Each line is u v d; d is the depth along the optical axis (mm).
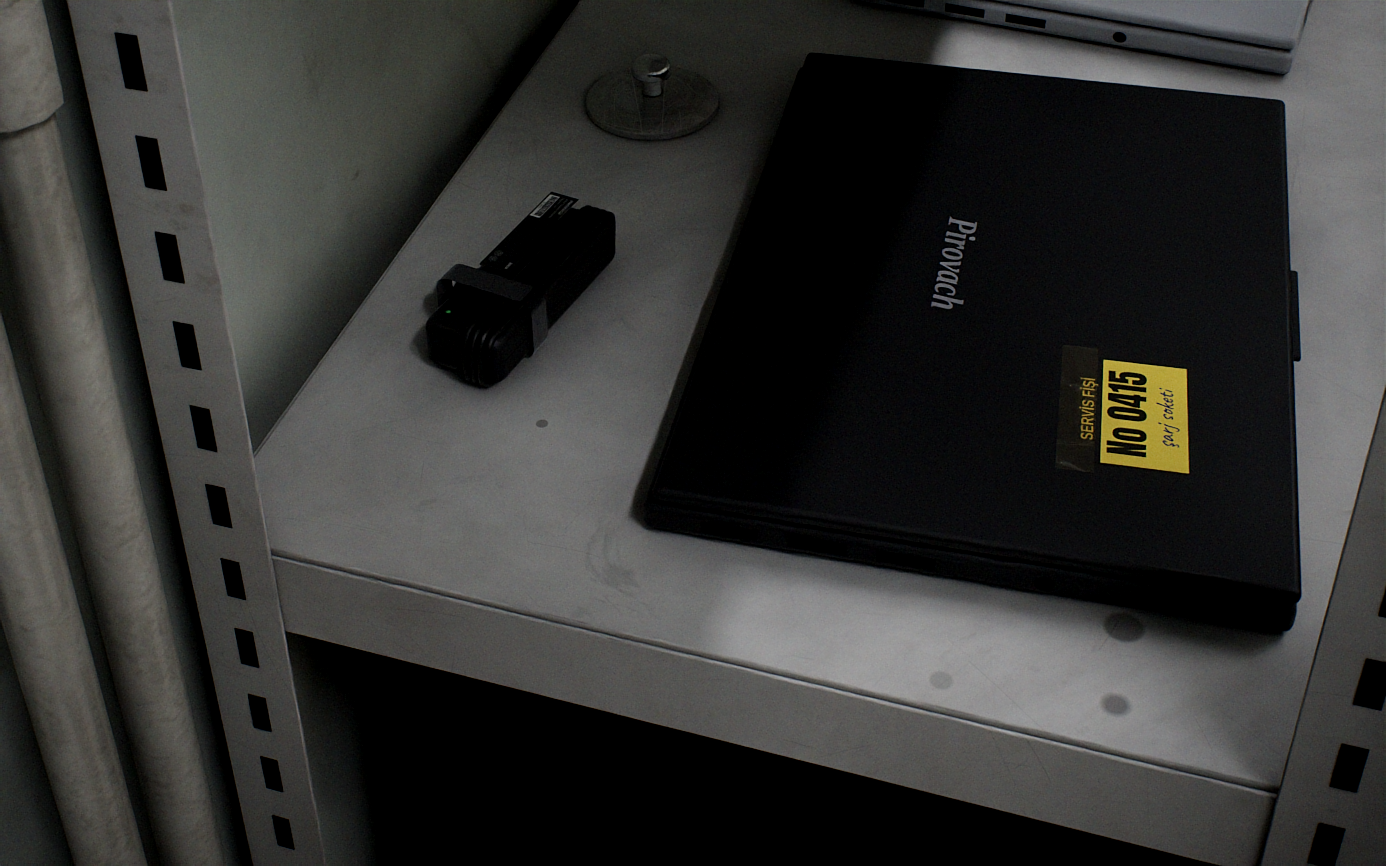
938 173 881
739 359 778
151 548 676
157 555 759
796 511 706
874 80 950
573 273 833
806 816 832
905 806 809
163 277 663
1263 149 885
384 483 762
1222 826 640
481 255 884
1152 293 801
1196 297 798
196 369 683
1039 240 835
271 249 810
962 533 692
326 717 954
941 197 865
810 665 675
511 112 985
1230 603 673
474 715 864
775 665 676
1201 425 733
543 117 980
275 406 839
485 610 707
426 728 880
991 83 943
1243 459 717
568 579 714
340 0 833
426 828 924
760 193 874
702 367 774
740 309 804
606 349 824
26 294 598
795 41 1032
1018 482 712
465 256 884
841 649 681
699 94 977
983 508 702
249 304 799
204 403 693
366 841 1037
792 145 905
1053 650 676
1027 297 803
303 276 844
